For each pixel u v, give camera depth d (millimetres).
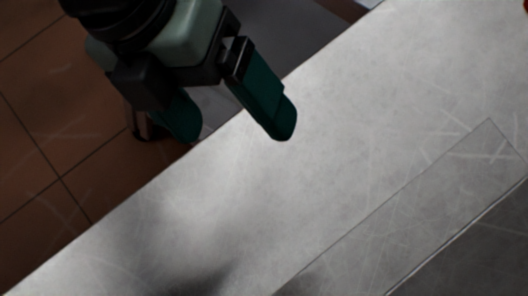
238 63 1048
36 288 1274
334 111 1338
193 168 1316
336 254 1223
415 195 1242
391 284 1215
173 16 1028
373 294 1212
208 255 1288
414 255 1224
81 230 2248
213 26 1039
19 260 2229
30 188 2269
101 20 1020
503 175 1250
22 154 2287
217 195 1307
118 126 2307
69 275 1279
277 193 1309
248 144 1325
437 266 719
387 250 1225
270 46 2080
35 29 2360
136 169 2283
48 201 2262
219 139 1326
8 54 2344
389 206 1238
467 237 724
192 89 2165
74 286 1276
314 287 1213
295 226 1299
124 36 1017
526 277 718
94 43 1063
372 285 1214
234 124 1331
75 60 2344
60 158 2287
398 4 1376
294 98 1341
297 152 1323
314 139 1328
